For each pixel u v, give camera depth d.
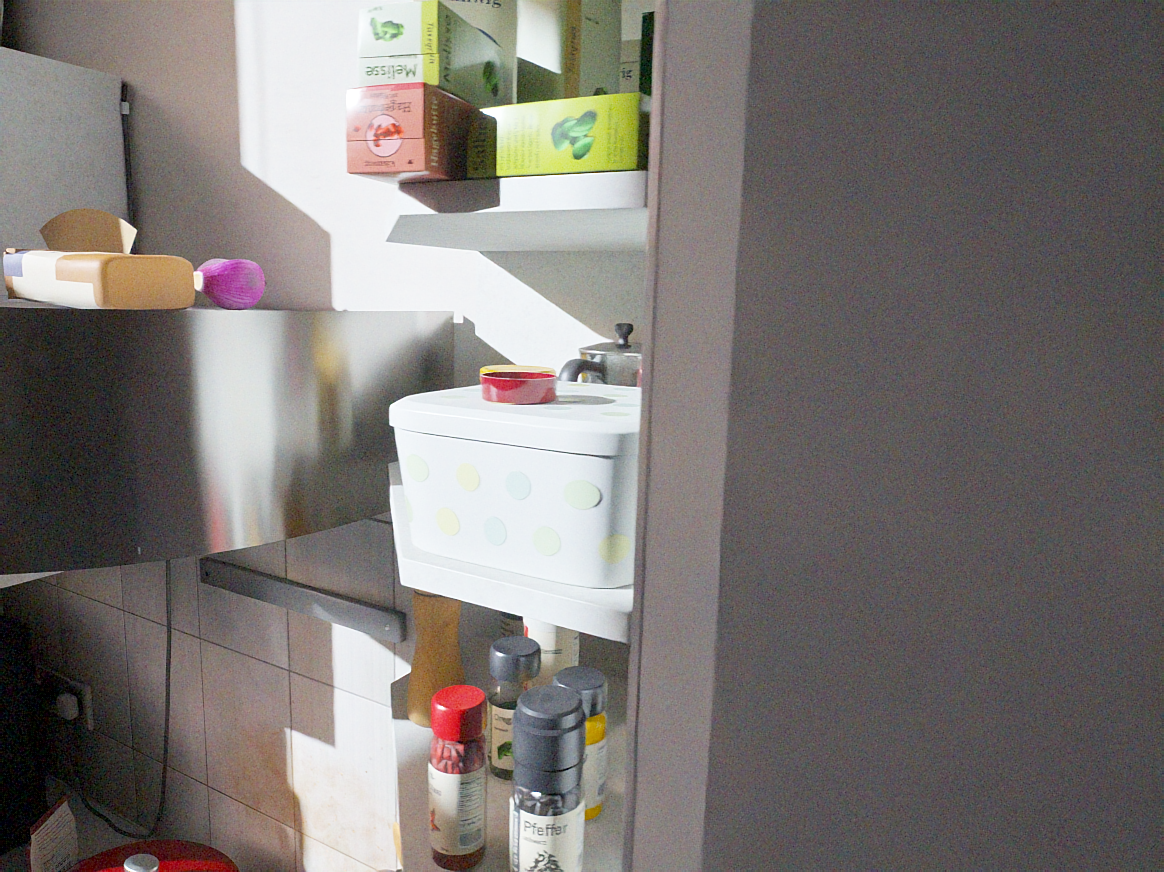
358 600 1.041
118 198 1.162
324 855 1.150
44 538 0.641
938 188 0.330
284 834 1.189
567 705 0.514
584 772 0.595
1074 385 0.315
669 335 0.397
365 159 0.435
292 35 0.987
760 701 0.398
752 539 0.389
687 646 0.414
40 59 1.056
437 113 0.431
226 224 1.090
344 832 1.121
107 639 1.362
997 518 0.335
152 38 1.116
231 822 1.251
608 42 0.520
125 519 0.662
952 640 0.350
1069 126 0.305
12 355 0.614
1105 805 0.329
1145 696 0.317
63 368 0.627
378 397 0.820
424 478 0.499
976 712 0.349
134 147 1.167
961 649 0.348
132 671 1.336
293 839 1.180
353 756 1.092
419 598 0.721
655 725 0.430
